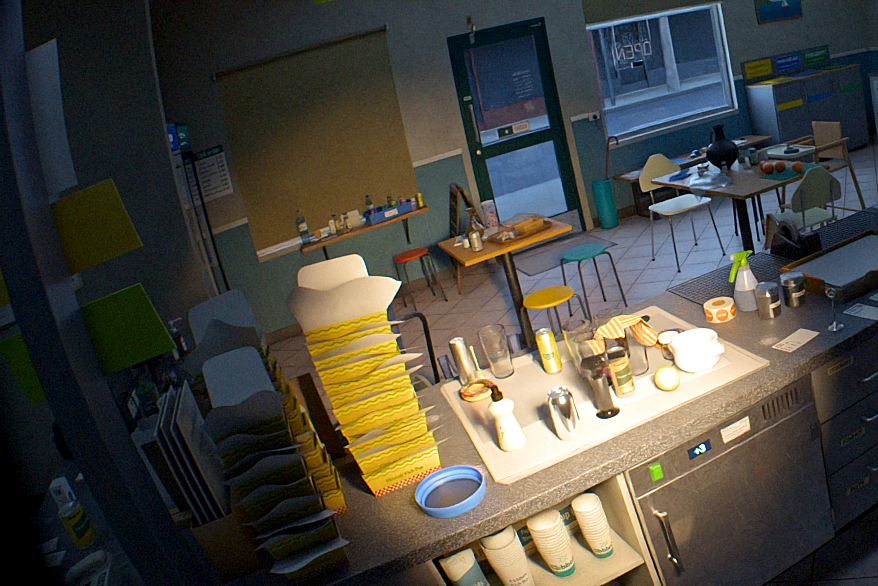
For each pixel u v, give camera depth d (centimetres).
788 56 830.0
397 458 152.9
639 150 727.5
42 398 84.0
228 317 134.4
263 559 123.2
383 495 150.8
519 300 445.2
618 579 204.3
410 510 144.7
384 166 565.7
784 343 206.7
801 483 199.3
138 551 86.3
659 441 168.0
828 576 224.3
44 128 82.9
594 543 170.9
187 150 423.1
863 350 210.6
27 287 72.3
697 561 178.9
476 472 155.7
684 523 174.8
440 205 604.7
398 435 152.7
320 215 532.4
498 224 458.9
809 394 197.3
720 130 501.8
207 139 459.1
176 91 434.4
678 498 172.7
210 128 459.9
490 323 498.1
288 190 511.5
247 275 493.8
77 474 150.4
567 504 183.1
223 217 475.6
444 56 589.6
